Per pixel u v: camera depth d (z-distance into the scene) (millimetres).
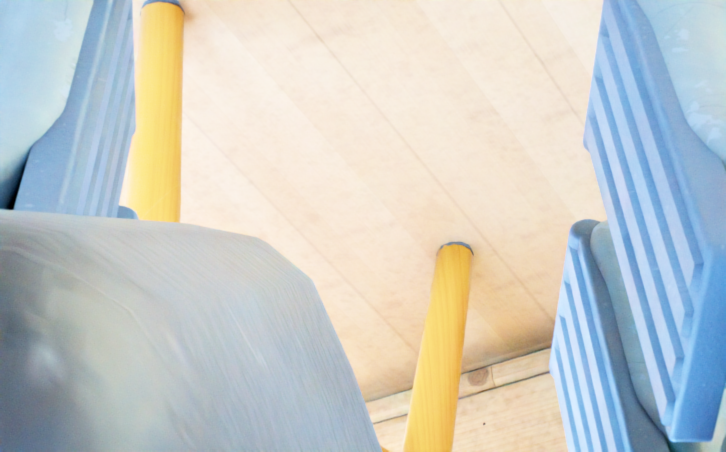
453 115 1008
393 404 1244
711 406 141
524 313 1178
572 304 185
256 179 1049
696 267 134
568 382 185
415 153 1035
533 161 1046
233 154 1029
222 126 1008
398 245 1109
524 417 1187
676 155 143
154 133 882
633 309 154
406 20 943
